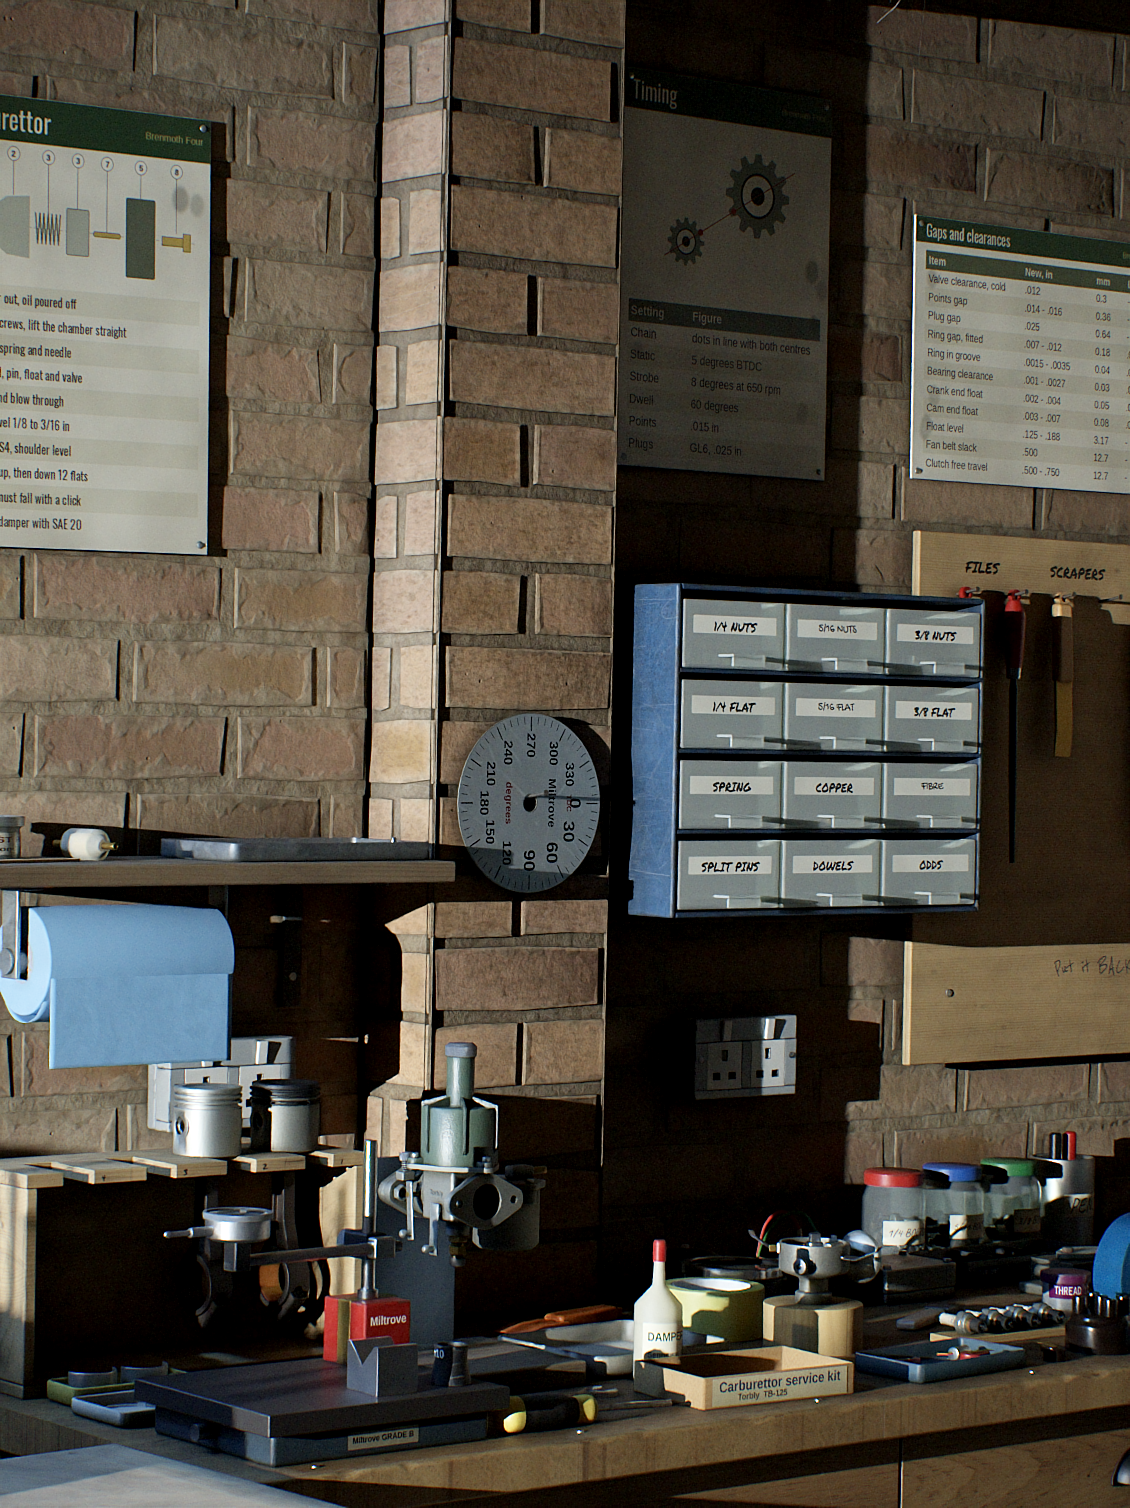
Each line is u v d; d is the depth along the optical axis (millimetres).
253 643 3637
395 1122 3681
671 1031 3979
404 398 3687
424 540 3652
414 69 3680
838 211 4109
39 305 3470
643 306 3928
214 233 3598
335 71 3685
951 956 4194
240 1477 2895
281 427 3651
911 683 4106
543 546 3718
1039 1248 4162
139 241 3537
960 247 4218
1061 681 4265
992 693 4227
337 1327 3159
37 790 3488
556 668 3731
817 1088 4116
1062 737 4268
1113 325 4378
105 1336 3376
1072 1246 4125
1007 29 4269
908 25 4170
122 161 3523
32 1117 3490
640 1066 3955
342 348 3694
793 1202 4097
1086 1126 4385
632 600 3806
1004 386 4267
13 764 3469
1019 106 4283
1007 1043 4252
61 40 3487
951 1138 4245
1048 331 4310
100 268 3510
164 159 3553
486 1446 3039
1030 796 4268
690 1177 3999
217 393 3604
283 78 3645
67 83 3492
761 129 4027
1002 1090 4296
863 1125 4161
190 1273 3404
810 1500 3287
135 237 3534
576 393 3741
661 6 3944
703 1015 4007
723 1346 3453
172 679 3576
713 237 3987
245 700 3629
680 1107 3989
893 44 4155
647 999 3960
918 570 4152
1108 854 4351
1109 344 4374
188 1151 3359
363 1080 3736
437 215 3640
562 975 3743
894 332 4168
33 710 3483
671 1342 3340
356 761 3715
